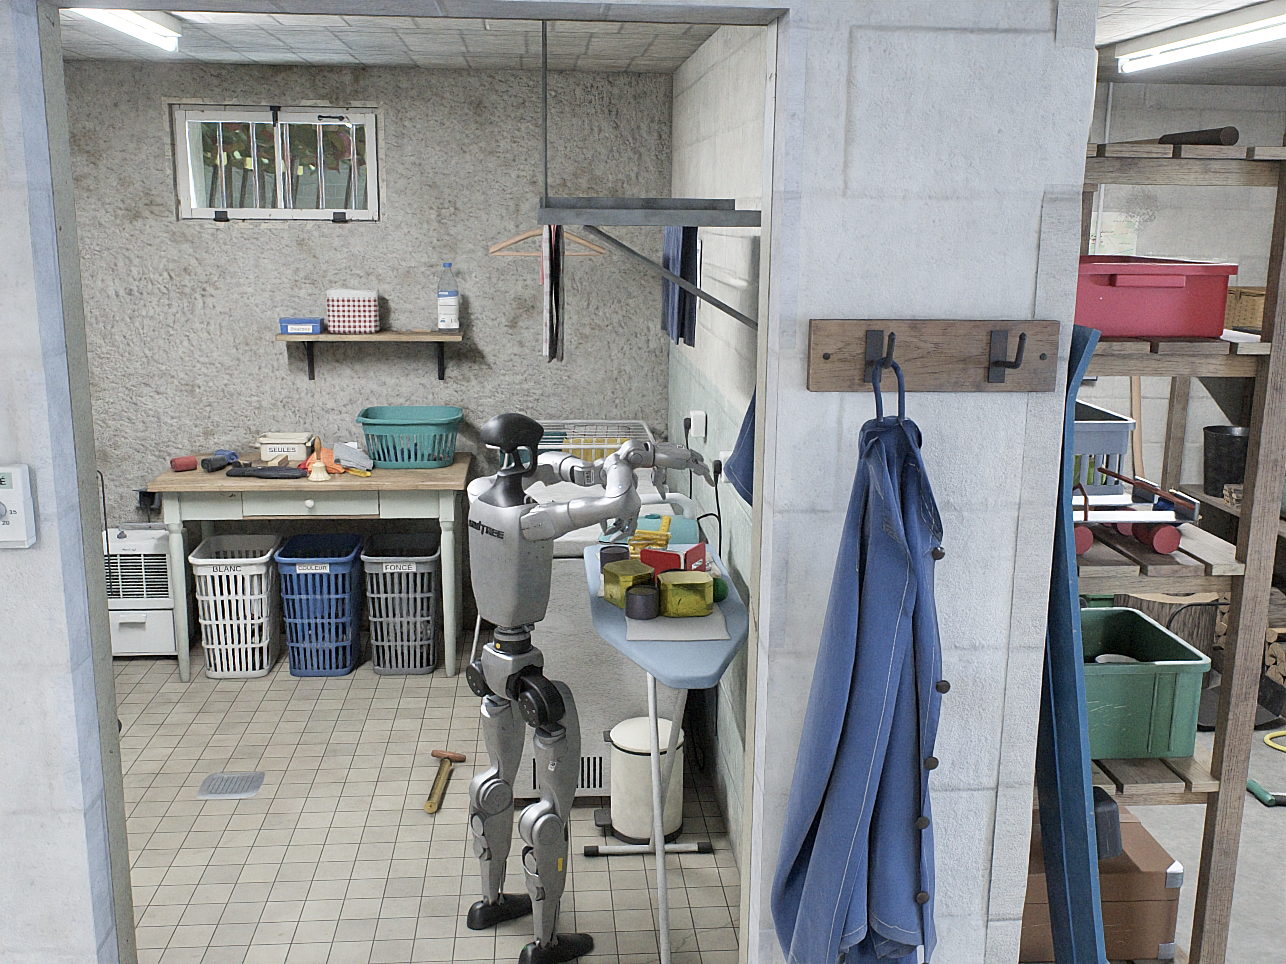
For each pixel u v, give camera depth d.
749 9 1.537
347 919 3.247
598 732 3.805
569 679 3.761
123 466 5.179
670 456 2.865
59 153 1.588
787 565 1.674
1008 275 1.615
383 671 4.916
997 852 1.789
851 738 1.551
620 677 3.773
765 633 1.718
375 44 4.233
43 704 1.628
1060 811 1.899
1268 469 1.923
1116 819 1.813
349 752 4.232
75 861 1.676
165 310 5.062
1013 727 1.749
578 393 5.276
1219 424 5.547
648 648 2.668
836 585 1.547
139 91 4.882
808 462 1.641
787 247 1.584
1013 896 1.806
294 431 5.212
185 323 5.080
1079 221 1.606
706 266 4.073
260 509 4.720
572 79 5.006
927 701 1.546
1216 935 2.091
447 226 5.087
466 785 4.003
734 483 2.305
